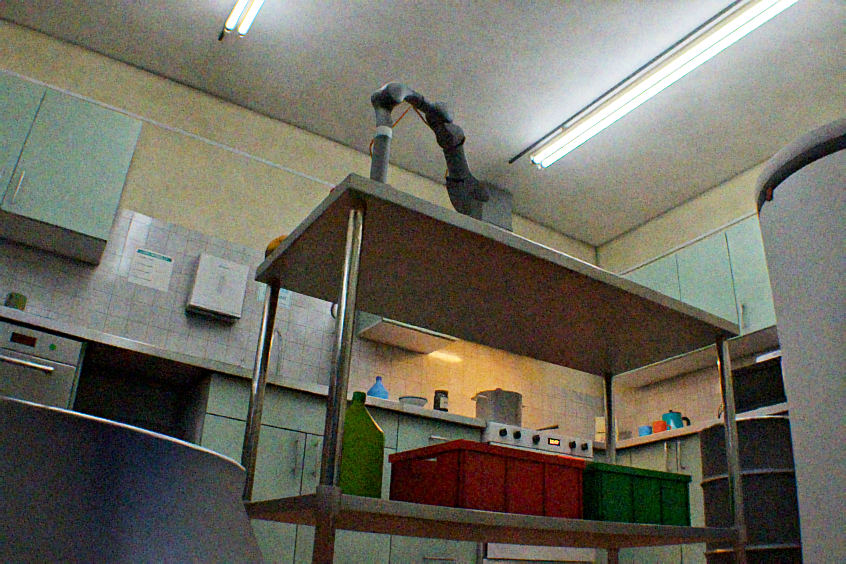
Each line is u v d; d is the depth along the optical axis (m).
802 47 3.263
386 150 1.779
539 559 3.330
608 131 4.080
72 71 3.445
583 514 1.727
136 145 3.539
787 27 3.150
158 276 3.378
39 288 3.006
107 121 3.145
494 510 1.503
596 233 5.254
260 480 2.763
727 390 1.989
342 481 1.488
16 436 0.058
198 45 3.527
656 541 1.815
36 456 0.058
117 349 2.714
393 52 3.557
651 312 1.926
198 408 2.859
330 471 1.192
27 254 3.020
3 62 3.222
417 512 1.264
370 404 3.141
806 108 3.703
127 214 3.387
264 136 4.037
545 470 1.626
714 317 2.015
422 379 4.095
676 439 3.587
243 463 1.612
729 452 1.914
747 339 3.724
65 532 0.054
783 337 0.882
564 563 3.422
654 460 3.674
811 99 3.626
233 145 3.893
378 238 1.596
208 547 0.067
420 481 1.599
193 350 3.360
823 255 0.806
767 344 3.789
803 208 0.852
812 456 0.769
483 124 4.097
